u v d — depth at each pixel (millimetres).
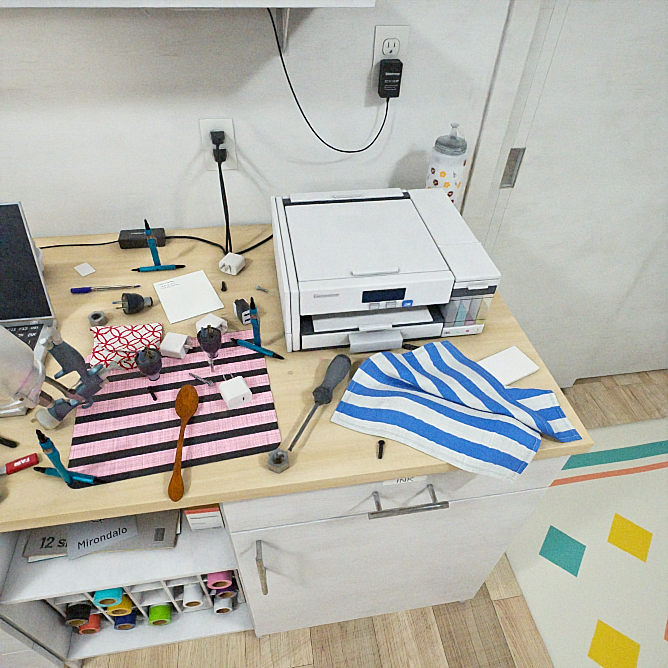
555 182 1311
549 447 771
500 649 1351
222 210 1188
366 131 1110
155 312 972
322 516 852
